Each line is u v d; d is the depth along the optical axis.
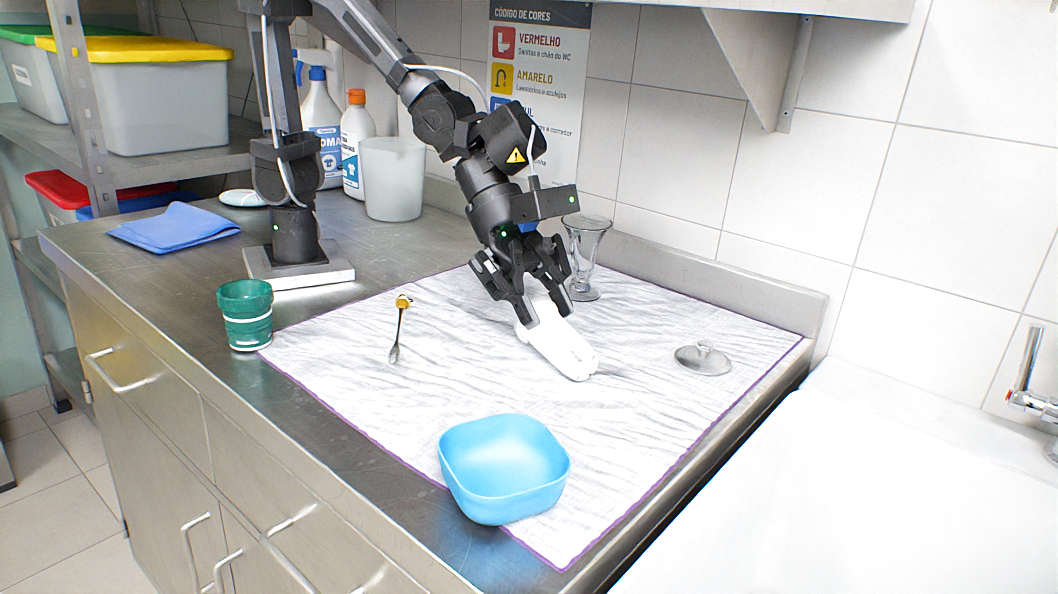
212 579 0.982
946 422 0.724
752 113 0.840
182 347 0.734
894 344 0.804
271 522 0.737
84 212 1.480
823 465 0.779
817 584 0.819
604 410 0.669
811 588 0.826
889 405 0.749
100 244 0.998
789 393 0.834
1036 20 0.631
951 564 0.708
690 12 0.856
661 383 0.722
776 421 0.716
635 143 0.966
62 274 1.066
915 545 0.729
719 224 0.914
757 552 0.826
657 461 0.598
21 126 1.454
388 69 0.763
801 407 0.769
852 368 0.824
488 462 0.571
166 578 1.201
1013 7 0.639
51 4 1.022
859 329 0.828
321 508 0.631
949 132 0.705
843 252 0.814
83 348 1.116
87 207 1.513
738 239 0.902
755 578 0.855
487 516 0.488
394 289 0.909
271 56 0.811
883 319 0.805
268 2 0.758
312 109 1.265
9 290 1.885
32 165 1.831
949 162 0.712
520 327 0.764
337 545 0.631
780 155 0.832
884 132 0.746
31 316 1.918
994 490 0.664
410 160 1.321
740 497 0.684
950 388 0.776
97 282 0.882
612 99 0.971
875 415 0.728
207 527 0.918
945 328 0.762
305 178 0.885
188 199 1.624
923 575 0.730
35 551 1.545
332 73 1.411
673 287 0.967
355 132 1.225
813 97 0.786
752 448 0.668
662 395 0.702
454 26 1.138
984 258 0.716
